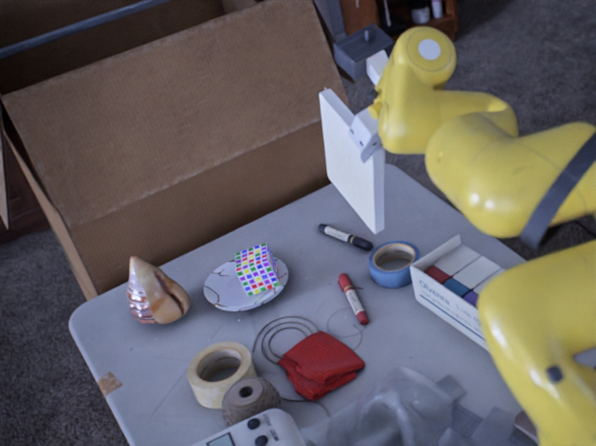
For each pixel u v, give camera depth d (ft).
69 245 5.956
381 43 3.631
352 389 4.677
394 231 5.754
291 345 5.010
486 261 5.074
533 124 11.177
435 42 3.255
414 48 3.224
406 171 10.666
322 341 4.926
